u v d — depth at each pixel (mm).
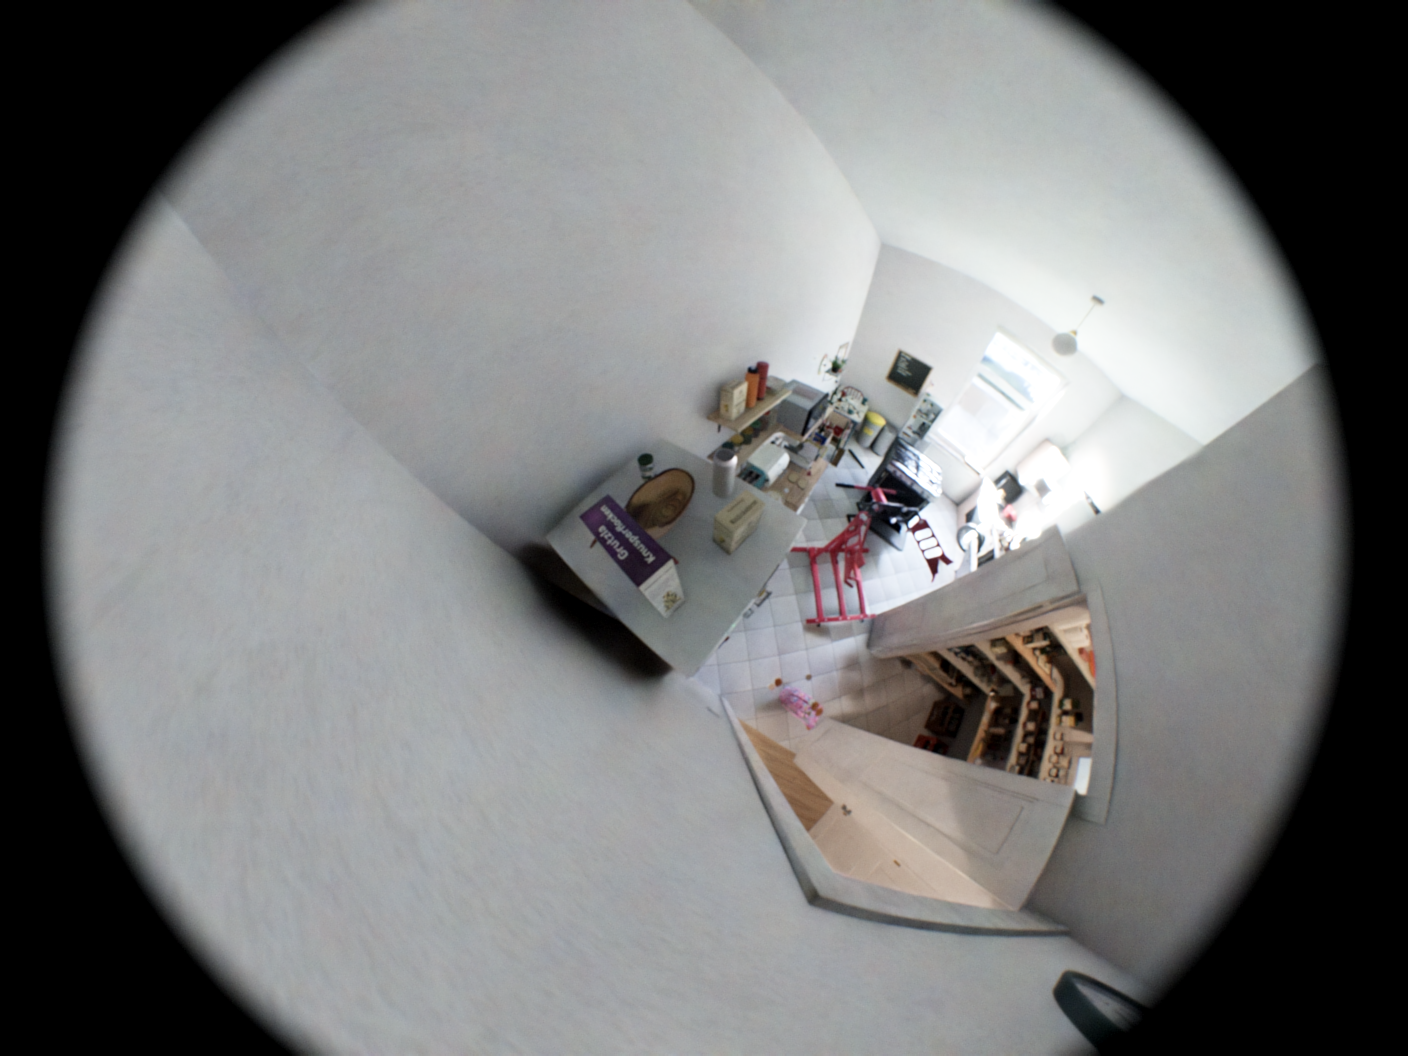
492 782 88
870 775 783
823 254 755
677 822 176
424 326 159
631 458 951
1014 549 695
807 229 533
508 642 301
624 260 346
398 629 114
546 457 630
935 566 1391
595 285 362
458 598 254
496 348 313
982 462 2175
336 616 54
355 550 97
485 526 564
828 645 2163
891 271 1257
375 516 147
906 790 519
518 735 160
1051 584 399
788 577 2524
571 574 1056
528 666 297
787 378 1624
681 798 236
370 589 101
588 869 66
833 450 3468
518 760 130
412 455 284
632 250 332
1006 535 1538
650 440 972
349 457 115
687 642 589
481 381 337
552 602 723
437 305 151
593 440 741
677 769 323
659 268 424
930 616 1344
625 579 670
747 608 694
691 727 630
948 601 1202
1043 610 433
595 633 865
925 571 2451
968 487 2578
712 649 579
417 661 115
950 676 1443
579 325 425
